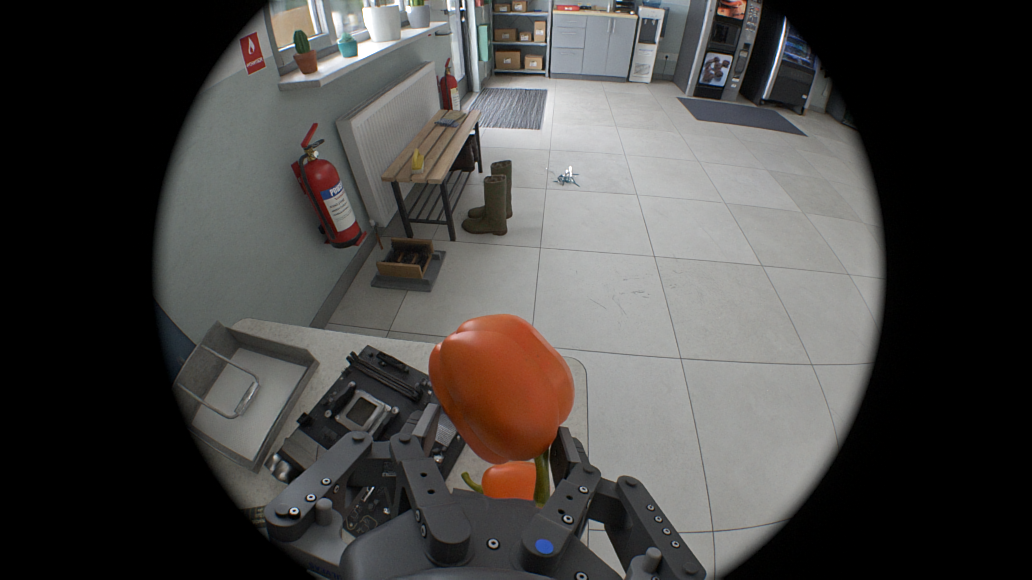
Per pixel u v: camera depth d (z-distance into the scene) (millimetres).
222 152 859
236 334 520
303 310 1318
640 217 2075
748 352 1357
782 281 1667
